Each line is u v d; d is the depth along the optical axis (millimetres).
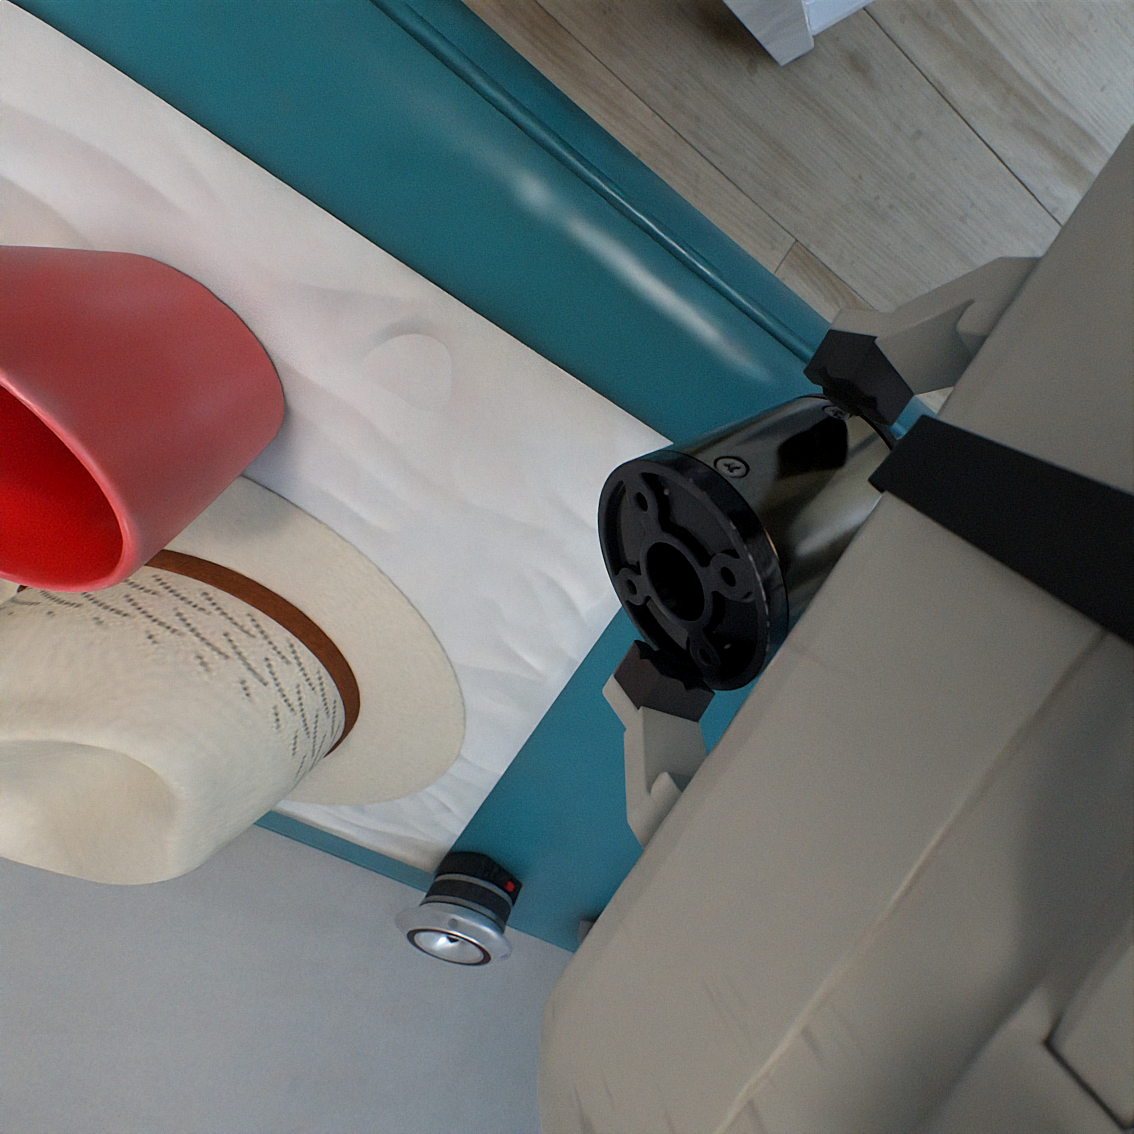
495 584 314
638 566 147
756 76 655
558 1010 104
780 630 121
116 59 197
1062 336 79
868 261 750
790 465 124
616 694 136
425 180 205
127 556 201
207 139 204
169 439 201
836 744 83
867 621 86
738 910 86
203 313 224
